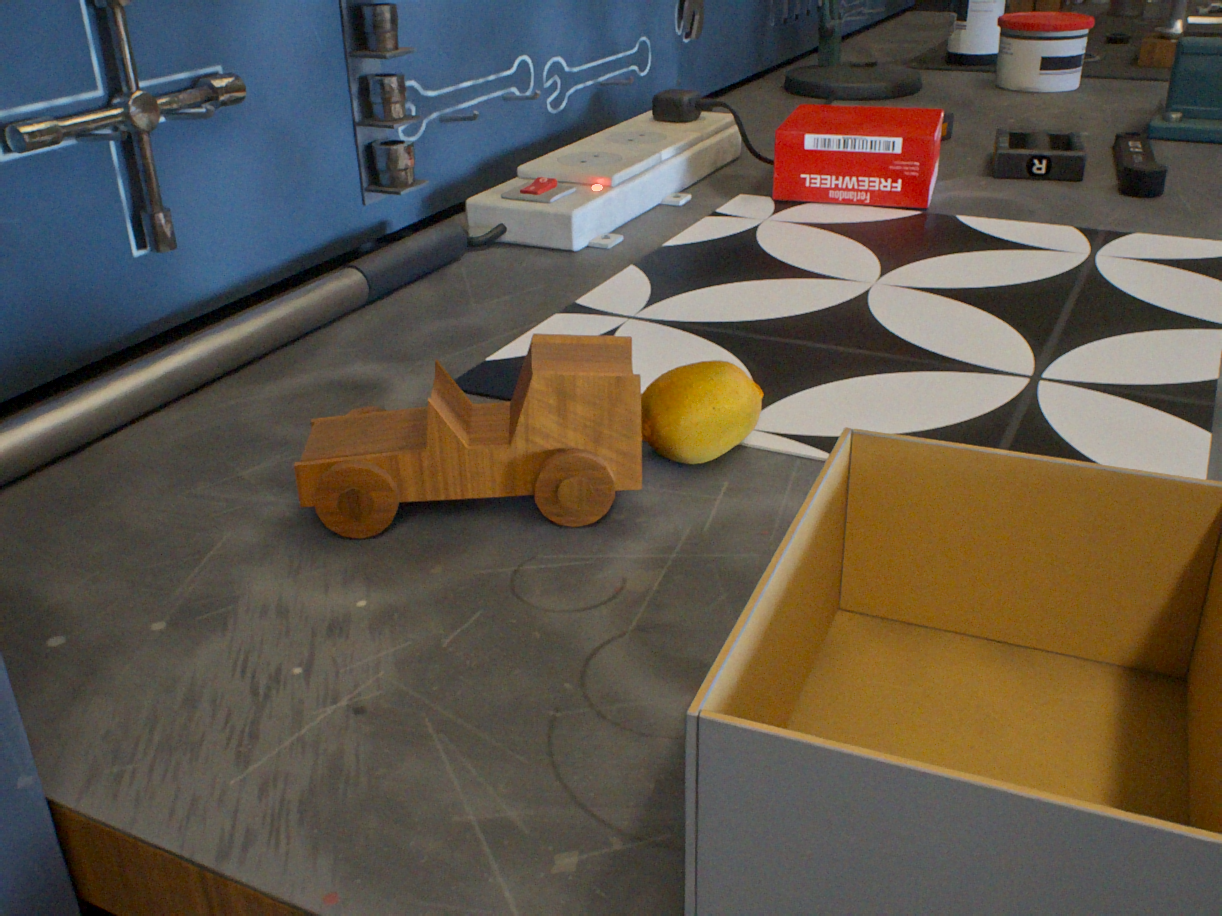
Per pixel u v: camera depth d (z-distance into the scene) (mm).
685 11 1206
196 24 659
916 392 601
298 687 399
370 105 801
